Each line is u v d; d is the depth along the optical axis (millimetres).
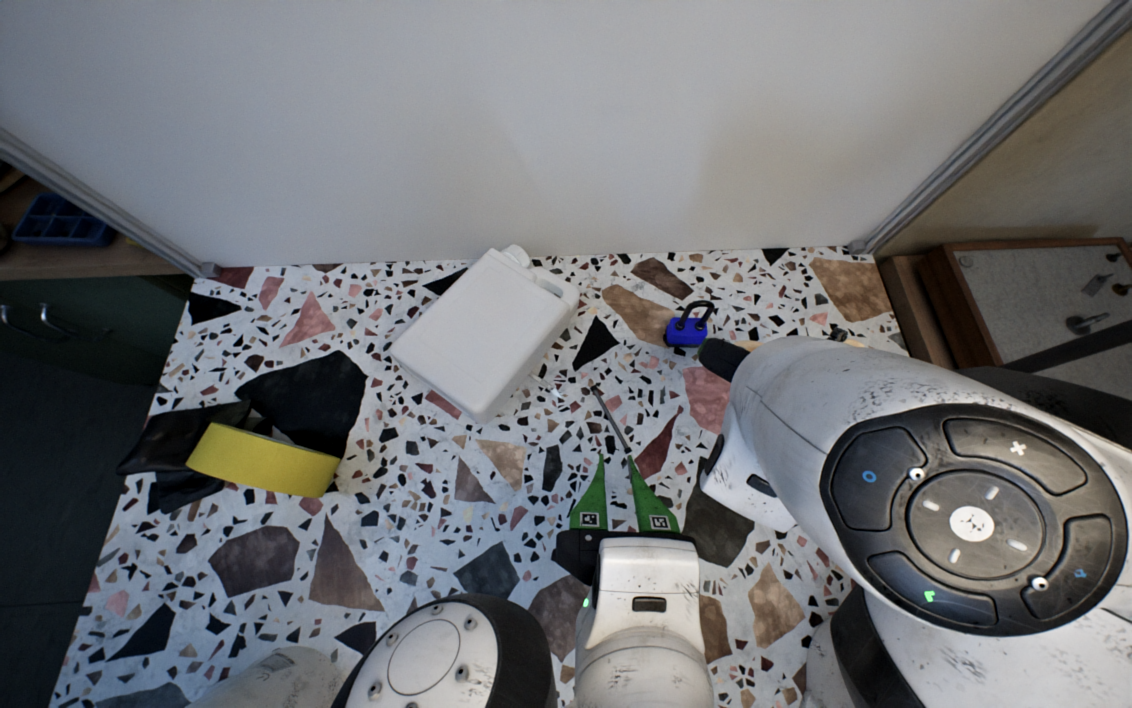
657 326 659
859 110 471
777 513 275
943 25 391
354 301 668
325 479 506
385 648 187
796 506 156
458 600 206
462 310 583
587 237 662
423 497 559
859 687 189
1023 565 116
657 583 261
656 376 628
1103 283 681
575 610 513
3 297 876
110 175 502
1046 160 608
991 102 470
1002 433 118
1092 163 619
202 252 648
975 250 704
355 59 392
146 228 584
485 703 166
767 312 671
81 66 386
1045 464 114
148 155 479
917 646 176
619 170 536
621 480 571
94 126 442
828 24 385
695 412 608
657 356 640
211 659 490
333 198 556
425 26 369
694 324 608
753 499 277
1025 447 116
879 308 676
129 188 522
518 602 516
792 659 498
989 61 426
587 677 253
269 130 457
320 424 594
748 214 630
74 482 1365
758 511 279
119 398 1471
